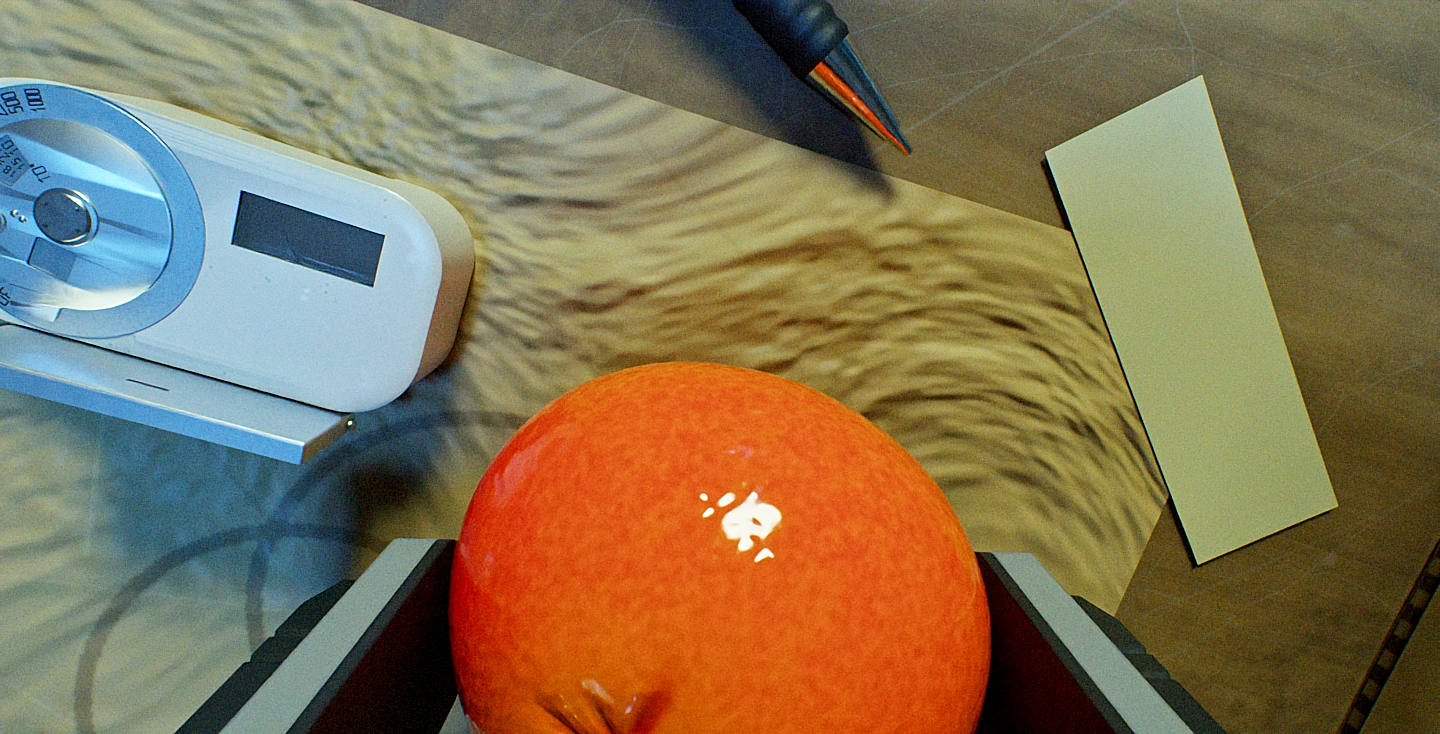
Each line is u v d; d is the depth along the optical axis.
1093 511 0.125
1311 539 0.129
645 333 0.115
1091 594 0.129
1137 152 0.112
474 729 0.080
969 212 0.113
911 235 0.114
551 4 0.105
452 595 0.083
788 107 0.109
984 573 0.091
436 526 0.121
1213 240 0.115
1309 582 0.131
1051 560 0.127
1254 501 0.126
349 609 0.076
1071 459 0.123
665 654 0.066
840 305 0.115
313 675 0.066
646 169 0.110
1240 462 0.124
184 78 0.104
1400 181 0.116
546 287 0.113
